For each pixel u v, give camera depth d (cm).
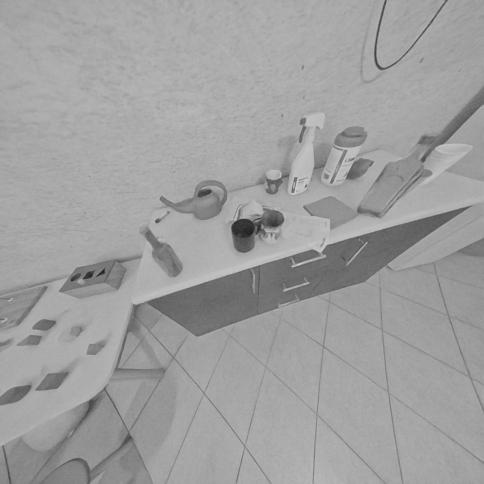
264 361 97.2
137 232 82.7
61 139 53.2
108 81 47.1
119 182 64.3
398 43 60.7
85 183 62.2
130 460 83.0
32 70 44.8
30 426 57.2
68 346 69.1
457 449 79.3
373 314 108.5
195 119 56.3
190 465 79.2
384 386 88.8
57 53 43.6
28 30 41.7
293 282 79.8
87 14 41.1
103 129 53.1
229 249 55.8
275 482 74.6
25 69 44.6
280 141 69.6
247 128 62.5
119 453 79.1
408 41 61.4
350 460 76.7
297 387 89.5
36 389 58.9
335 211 61.3
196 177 70.3
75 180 61.0
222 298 69.9
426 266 126.6
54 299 83.3
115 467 82.9
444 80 74.6
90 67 45.3
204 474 77.4
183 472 78.5
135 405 93.2
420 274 123.1
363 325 105.0
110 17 41.6
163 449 82.9
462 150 59.6
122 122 52.8
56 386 60.9
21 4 40.0
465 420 83.6
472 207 86.9
